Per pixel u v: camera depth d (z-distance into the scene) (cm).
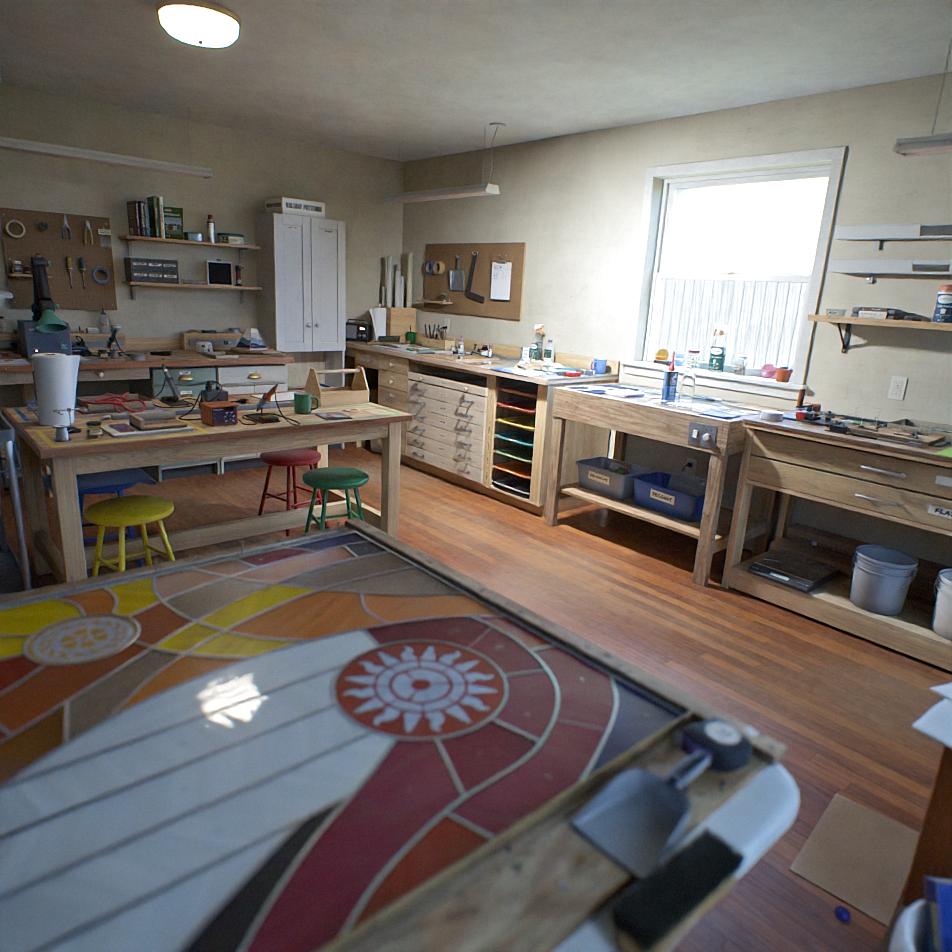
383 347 540.9
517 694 113.4
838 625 306.9
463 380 495.1
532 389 460.2
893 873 176.8
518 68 328.2
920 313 320.9
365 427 330.7
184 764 92.8
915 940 108.5
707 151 388.6
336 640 127.2
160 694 107.9
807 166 358.8
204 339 513.6
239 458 501.3
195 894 73.7
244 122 478.6
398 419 336.4
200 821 83.6
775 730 234.0
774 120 358.6
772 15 251.6
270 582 149.2
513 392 441.4
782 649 289.1
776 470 318.6
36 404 416.0
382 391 550.4
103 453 256.5
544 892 76.9
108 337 470.9
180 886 74.6
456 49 306.6
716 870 78.3
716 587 347.8
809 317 339.7
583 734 104.1
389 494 348.7
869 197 330.2
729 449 330.6
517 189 502.6
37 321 417.6
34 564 320.2
